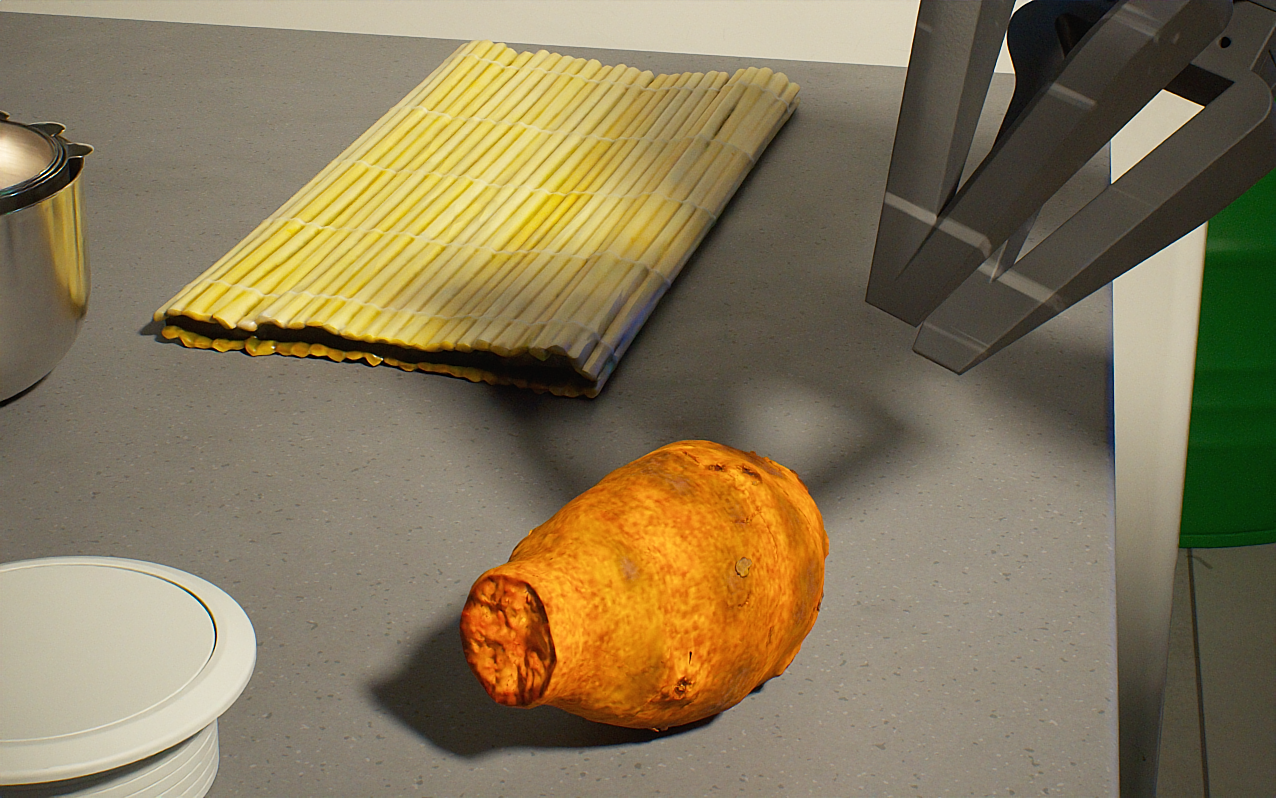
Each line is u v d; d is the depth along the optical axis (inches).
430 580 20.47
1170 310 36.16
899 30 35.43
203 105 32.10
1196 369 95.08
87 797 16.58
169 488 21.94
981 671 19.26
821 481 22.28
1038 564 20.90
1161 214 17.93
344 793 17.57
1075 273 17.79
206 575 20.48
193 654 17.34
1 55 34.01
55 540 21.01
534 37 36.31
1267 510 97.64
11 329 22.55
